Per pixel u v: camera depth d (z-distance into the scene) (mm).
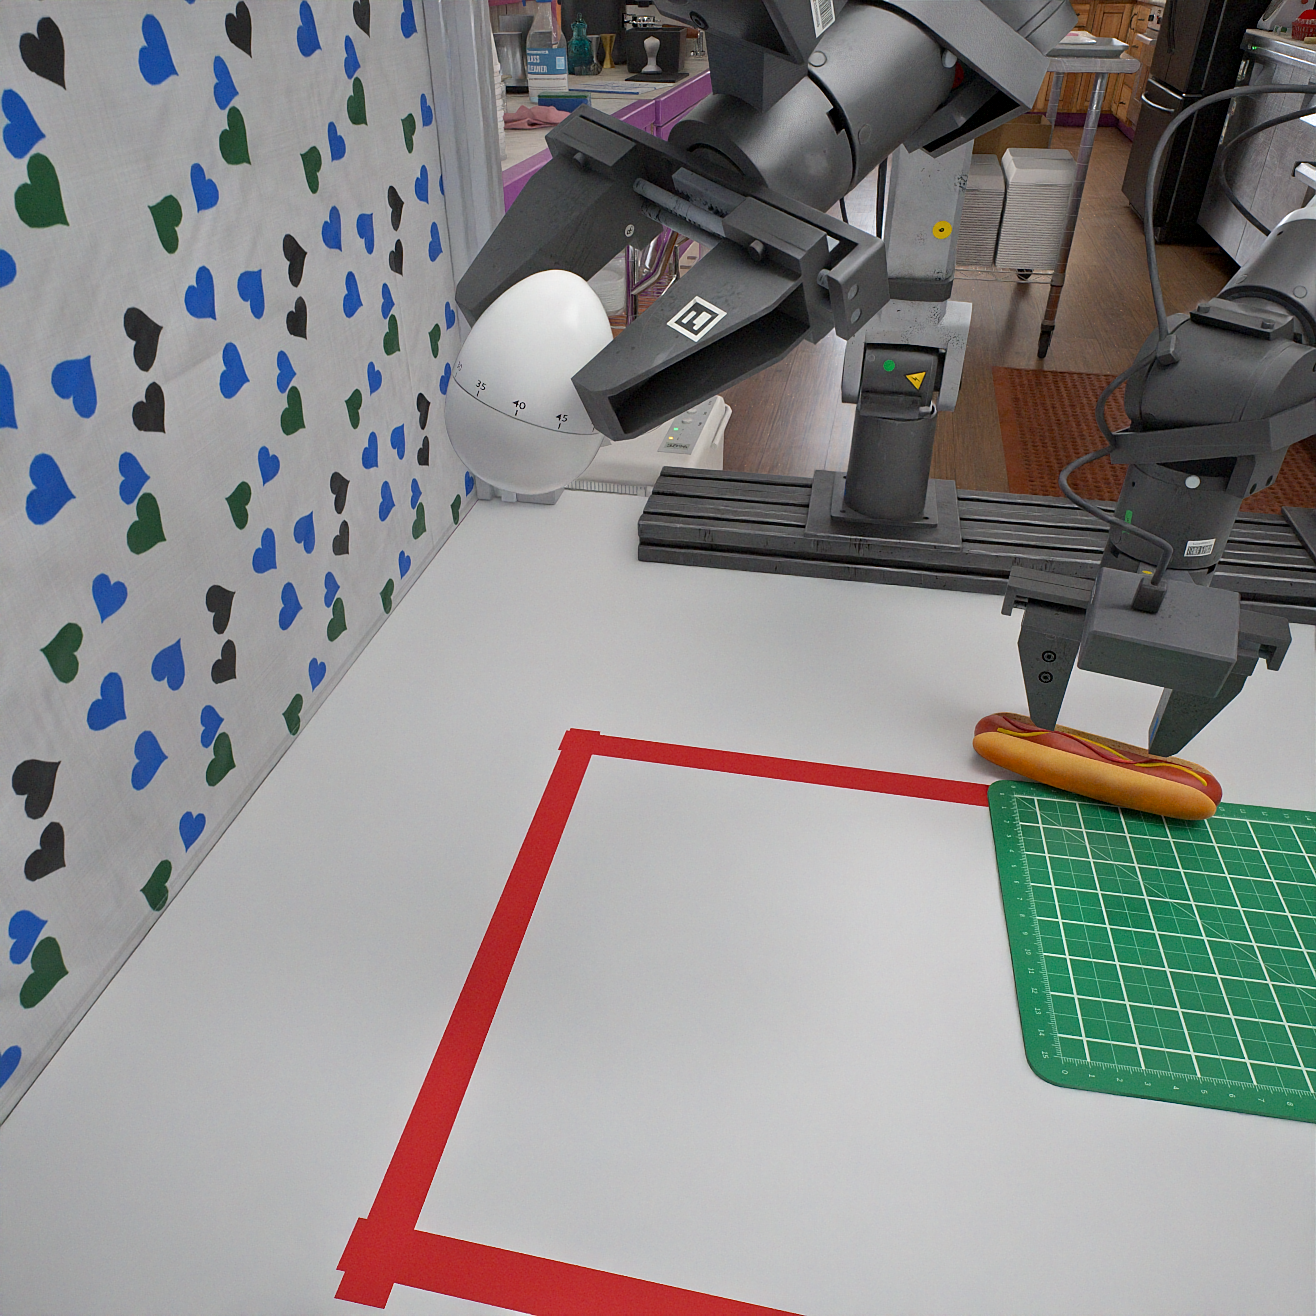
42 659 472
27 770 471
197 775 602
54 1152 467
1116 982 538
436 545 926
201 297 558
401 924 575
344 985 541
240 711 640
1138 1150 466
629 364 322
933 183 701
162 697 562
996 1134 472
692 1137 472
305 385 674
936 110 380
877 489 860
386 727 721
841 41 345
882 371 810
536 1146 468
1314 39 3717
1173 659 497
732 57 333
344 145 690
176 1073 499
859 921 576
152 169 509
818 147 345
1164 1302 414
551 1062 504
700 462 1663
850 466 876
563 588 876
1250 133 639
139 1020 524
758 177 341
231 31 559
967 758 691
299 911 583
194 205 544
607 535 955
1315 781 671
